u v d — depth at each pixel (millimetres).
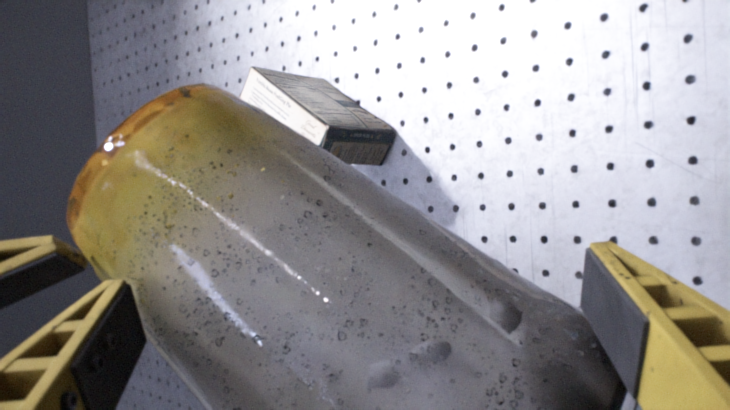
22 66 830
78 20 889
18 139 824
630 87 390
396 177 525
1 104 810
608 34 398
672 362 96
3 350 805
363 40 540
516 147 447
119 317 122
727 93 354
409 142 513
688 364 91
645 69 384
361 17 540
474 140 470
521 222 448
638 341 105
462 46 472
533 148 438
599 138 406
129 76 832
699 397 88
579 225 419
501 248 461
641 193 390
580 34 410
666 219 381
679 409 95
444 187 492
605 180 405
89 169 136
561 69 420
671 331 98
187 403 779
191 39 721
